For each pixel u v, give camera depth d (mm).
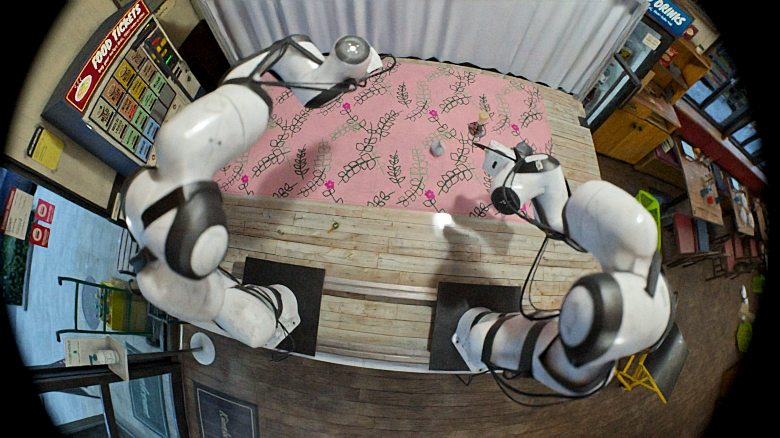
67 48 411
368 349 870
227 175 1082
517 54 1086
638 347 210
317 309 899
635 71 919
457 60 1204
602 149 1915
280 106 1166
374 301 950
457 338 859
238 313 525
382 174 1067
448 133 1111
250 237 1012
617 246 262
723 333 1381
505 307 890
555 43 912
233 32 1046
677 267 1738
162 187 281
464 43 1091
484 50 1111
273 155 1099
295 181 1066
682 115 1355
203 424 1488
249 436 1493
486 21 945
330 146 1103
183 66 1099
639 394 1425
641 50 796
